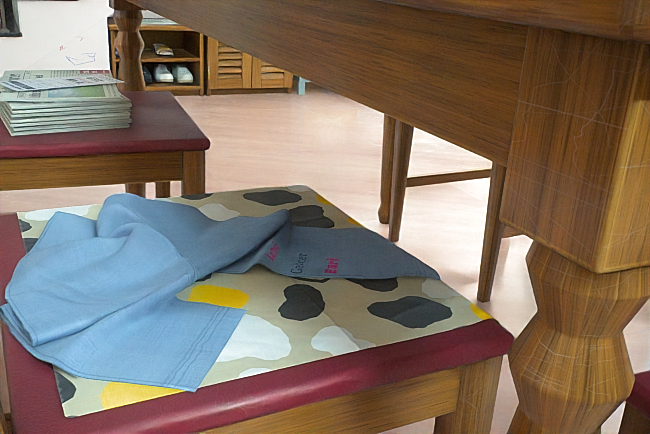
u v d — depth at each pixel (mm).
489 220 1568
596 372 363
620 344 371
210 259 661
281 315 600
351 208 2204
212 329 565
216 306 604
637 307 354
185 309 595
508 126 408
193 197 871
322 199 888
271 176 2478
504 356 1411
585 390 363
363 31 558
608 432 1195
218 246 694
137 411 466
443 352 562
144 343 540
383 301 635
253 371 517
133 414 463
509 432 418
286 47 710
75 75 1335
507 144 410
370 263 706
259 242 702
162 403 476
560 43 327
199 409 474
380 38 534
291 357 538
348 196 2315
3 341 549
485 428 626
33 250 688
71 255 629
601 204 314
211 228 763
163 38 3952
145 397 480
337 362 536
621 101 298
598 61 307
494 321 615
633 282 343
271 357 536
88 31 3390
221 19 905
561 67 328
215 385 499
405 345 565
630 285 343
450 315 616
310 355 542
